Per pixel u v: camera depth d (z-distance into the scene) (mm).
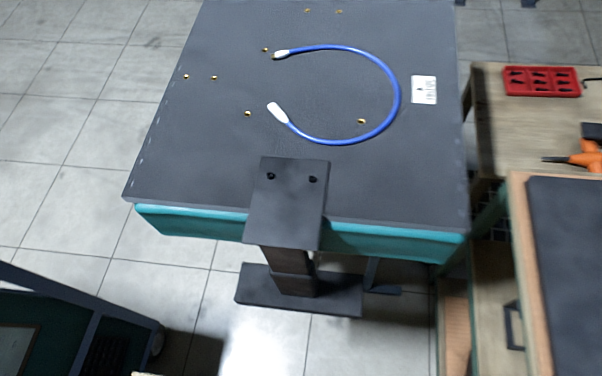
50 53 2044
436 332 1160
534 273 596
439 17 680
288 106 600
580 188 642
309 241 484
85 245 1483
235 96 617
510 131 829
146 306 1354
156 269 1418
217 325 1308
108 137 1739
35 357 847
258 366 1237
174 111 609
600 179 668
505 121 843
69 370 830
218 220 548
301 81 624
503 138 822
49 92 1902
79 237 1501
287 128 579
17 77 1967
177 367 1250
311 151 556
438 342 1132
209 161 558
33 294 919
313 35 676
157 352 1239
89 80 1927
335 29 681
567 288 565
